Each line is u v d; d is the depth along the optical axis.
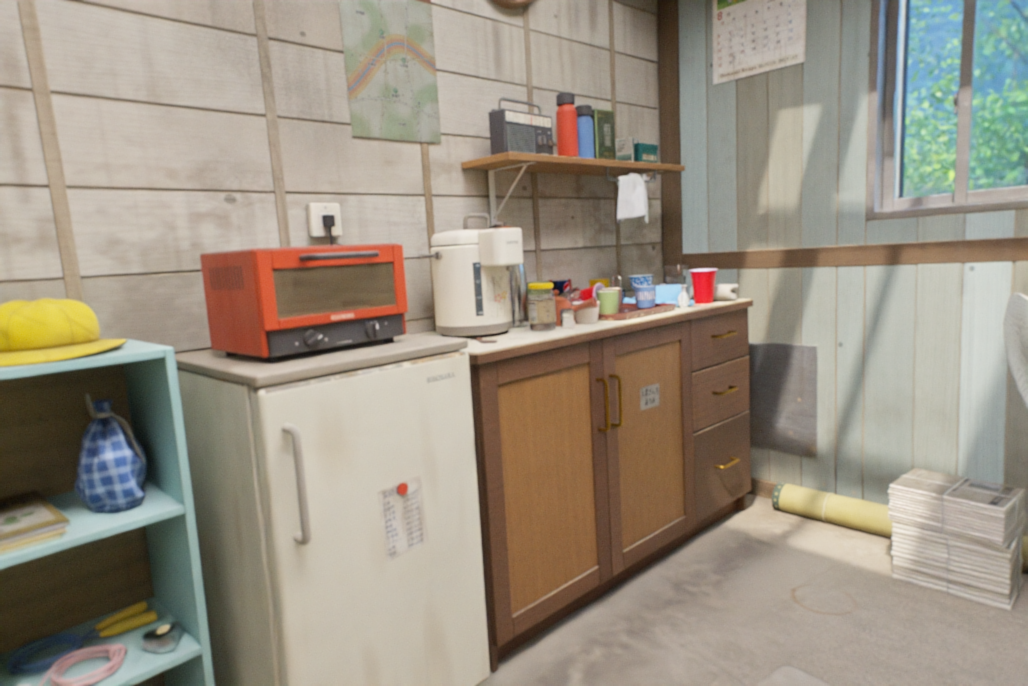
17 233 1.295
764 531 2.326
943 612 1.795
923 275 2.129
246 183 1.585
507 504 1.616
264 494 1.169
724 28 2.479
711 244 2.637
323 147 1.715
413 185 1.913
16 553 1.080
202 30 1.502
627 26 2.550
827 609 1.832
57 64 1.325
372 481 1.290
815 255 2.353
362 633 1.296
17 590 1.321
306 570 1.205
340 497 1.244
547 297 2.122
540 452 1.688
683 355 2.115
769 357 2.523
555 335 1.712
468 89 2.033
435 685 1.431
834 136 2.262
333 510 1.236
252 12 1.575
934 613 1.792
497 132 1.954
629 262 2.648
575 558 1.808
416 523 1.369
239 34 1.559
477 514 1.487
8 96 1.276
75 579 1.386
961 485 1.924
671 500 2.126
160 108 1.451
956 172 2.056
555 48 2.285
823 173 2.302
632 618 1.836
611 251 2.564
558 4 2.283
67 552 1.373
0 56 1.266
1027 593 1.870
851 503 2.294
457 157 2.018
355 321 1.355
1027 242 1.934
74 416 1.366
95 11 1.363
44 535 1.116
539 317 1.781
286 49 1.635
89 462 1.228
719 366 2.276
